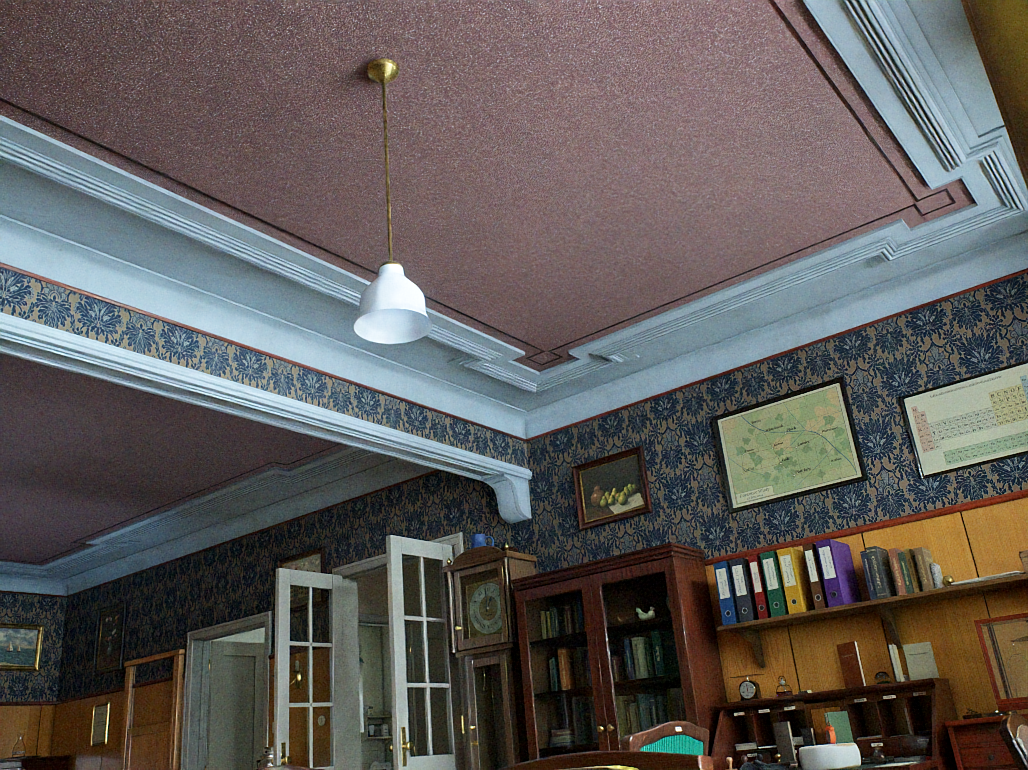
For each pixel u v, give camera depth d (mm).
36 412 5417
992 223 4228
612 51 3046
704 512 5202
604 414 5794
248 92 3076
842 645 4435
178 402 5463
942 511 4386
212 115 3166
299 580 6589
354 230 3909
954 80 3323
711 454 5266
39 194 3477
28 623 9135
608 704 4829
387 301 2584
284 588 6464
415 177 3598
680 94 3276
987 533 4251
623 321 4956
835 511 4737
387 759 12156
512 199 3796
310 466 6736
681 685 4604
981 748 3670
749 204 3988
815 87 3304
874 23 2963
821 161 3735
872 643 4446
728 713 4573
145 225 3708
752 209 4028
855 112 3457
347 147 3390
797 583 4483
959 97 3416
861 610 4399
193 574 8191
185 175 3460
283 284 4264
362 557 6873
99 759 8359
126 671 8350
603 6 2859
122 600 8823
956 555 4310
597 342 5141
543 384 5621
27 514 7286
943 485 4441
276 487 7167
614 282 4543
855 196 4002
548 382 5600
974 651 4164
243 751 7956
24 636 9064
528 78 3131
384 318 2771
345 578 6974
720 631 4946
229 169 3450
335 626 6721
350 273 4235
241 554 7821
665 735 2479
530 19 2883
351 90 3111
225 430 5956
